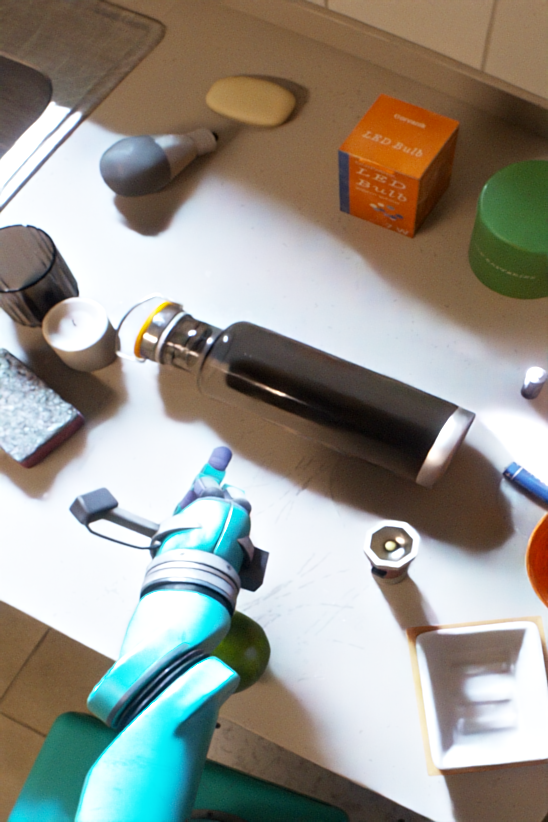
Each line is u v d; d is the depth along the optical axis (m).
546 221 0.875
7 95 1.046
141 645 0.681
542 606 0.951
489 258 0.919
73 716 1.124
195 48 0.981
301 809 1.132
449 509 0.953
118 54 0.971
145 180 0.915
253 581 0.791
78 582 0.917
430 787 0.926
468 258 0.976
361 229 0.974
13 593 0.911
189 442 0.939
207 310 0.953
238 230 0.964
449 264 0.978
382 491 0.950
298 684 0.926
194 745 0.685
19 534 0.917
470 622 0.907
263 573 0.797
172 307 0.897
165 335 0.887
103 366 0.933
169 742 0.673
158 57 0.976
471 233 0.983
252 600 0.930
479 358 0.970
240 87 0.961
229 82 0.962
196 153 0.947
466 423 0.892
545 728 0.892
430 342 0.968
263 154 0.974
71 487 0.925
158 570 0.744
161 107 0.971
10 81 1.012
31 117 1.076
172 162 0.924
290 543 0.938
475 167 0.991
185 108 0.973
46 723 1.779
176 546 0.757
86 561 0.920
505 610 0.948
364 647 0.934
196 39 0.982
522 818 0.930
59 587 0.915
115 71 0.967
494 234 0.871
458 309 0.974
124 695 0.674
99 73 0.967
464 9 0.865
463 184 0.988
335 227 0.972
